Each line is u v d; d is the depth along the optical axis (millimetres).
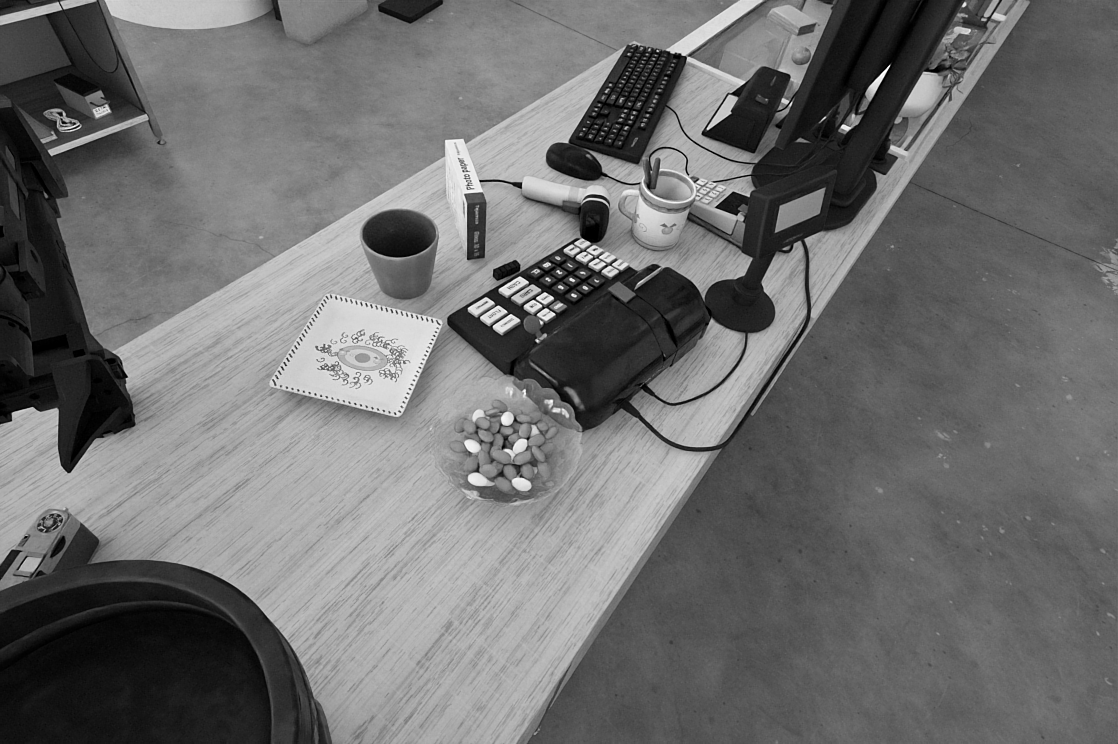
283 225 2389
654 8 3929
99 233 2252
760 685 1592
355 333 886
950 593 1804
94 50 2440
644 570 1735
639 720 1511
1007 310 2579
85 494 719
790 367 2256
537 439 758
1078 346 2495
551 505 775
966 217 2946
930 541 1897
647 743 1485
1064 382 2367
